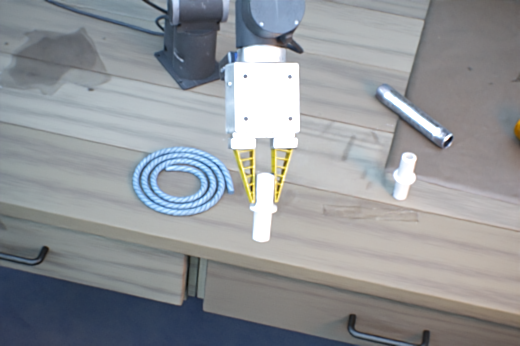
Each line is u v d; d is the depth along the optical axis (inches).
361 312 58.64
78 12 69.80
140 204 58.59
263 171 61.24
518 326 56.18
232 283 59.20
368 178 61.60
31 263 59.41
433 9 73.73
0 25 68.38
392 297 56.65
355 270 56.64
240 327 80.91
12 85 64.48
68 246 59.92
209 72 66.16
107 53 67.38
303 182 60.90
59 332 78.00
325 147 63.10
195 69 65.44
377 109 65.91
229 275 58.82
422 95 67.19
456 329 58.01
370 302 57.97
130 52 67.65
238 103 46.77
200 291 61.60
